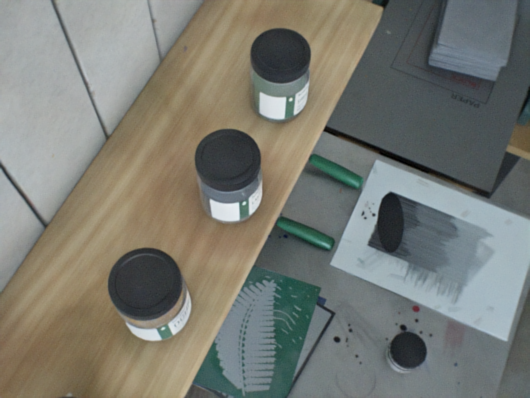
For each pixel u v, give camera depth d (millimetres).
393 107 1213
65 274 630
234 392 905
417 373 957
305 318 955
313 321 955
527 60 1269
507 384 1836
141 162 687
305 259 1036
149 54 712
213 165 587
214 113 717
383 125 1195
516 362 1864
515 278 1021
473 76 1249
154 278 537
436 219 1065
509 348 977
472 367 963
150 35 695
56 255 638
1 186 549
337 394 942
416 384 950
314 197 1086
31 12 491
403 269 1025
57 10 526
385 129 1191
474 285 1014
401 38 1289
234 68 745
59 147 612
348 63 751
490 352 973
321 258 1037
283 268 1028
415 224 1060
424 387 948
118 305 526
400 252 1037
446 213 1070
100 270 632
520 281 1019
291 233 1038
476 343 979
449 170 1154
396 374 956
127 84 692
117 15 613
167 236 650
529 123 1370
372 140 1180
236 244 647
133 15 642
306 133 707
